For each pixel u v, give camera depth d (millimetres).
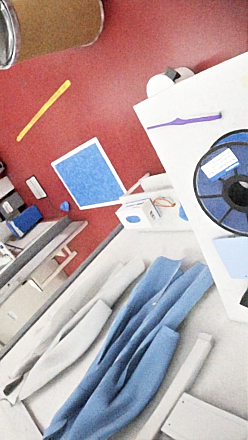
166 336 783
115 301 1186
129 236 1796
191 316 914
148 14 1032
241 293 667
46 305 1534
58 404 823
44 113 2138
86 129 1945
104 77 1488
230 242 541
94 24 1161
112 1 1071
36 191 3435
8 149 3166
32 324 1419
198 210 575
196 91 388
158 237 1570
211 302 918
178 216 1412
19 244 3452
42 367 939
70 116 1954
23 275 2560
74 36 1131
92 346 1038
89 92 1654
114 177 2132
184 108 426
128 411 639
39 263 2567
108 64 1398
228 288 692
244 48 898
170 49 1114
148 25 1078
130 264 1256
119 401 664
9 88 2207
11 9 759
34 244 2944
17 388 892
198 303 951
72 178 2578
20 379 961
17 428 759
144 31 1116
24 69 1880
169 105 441
